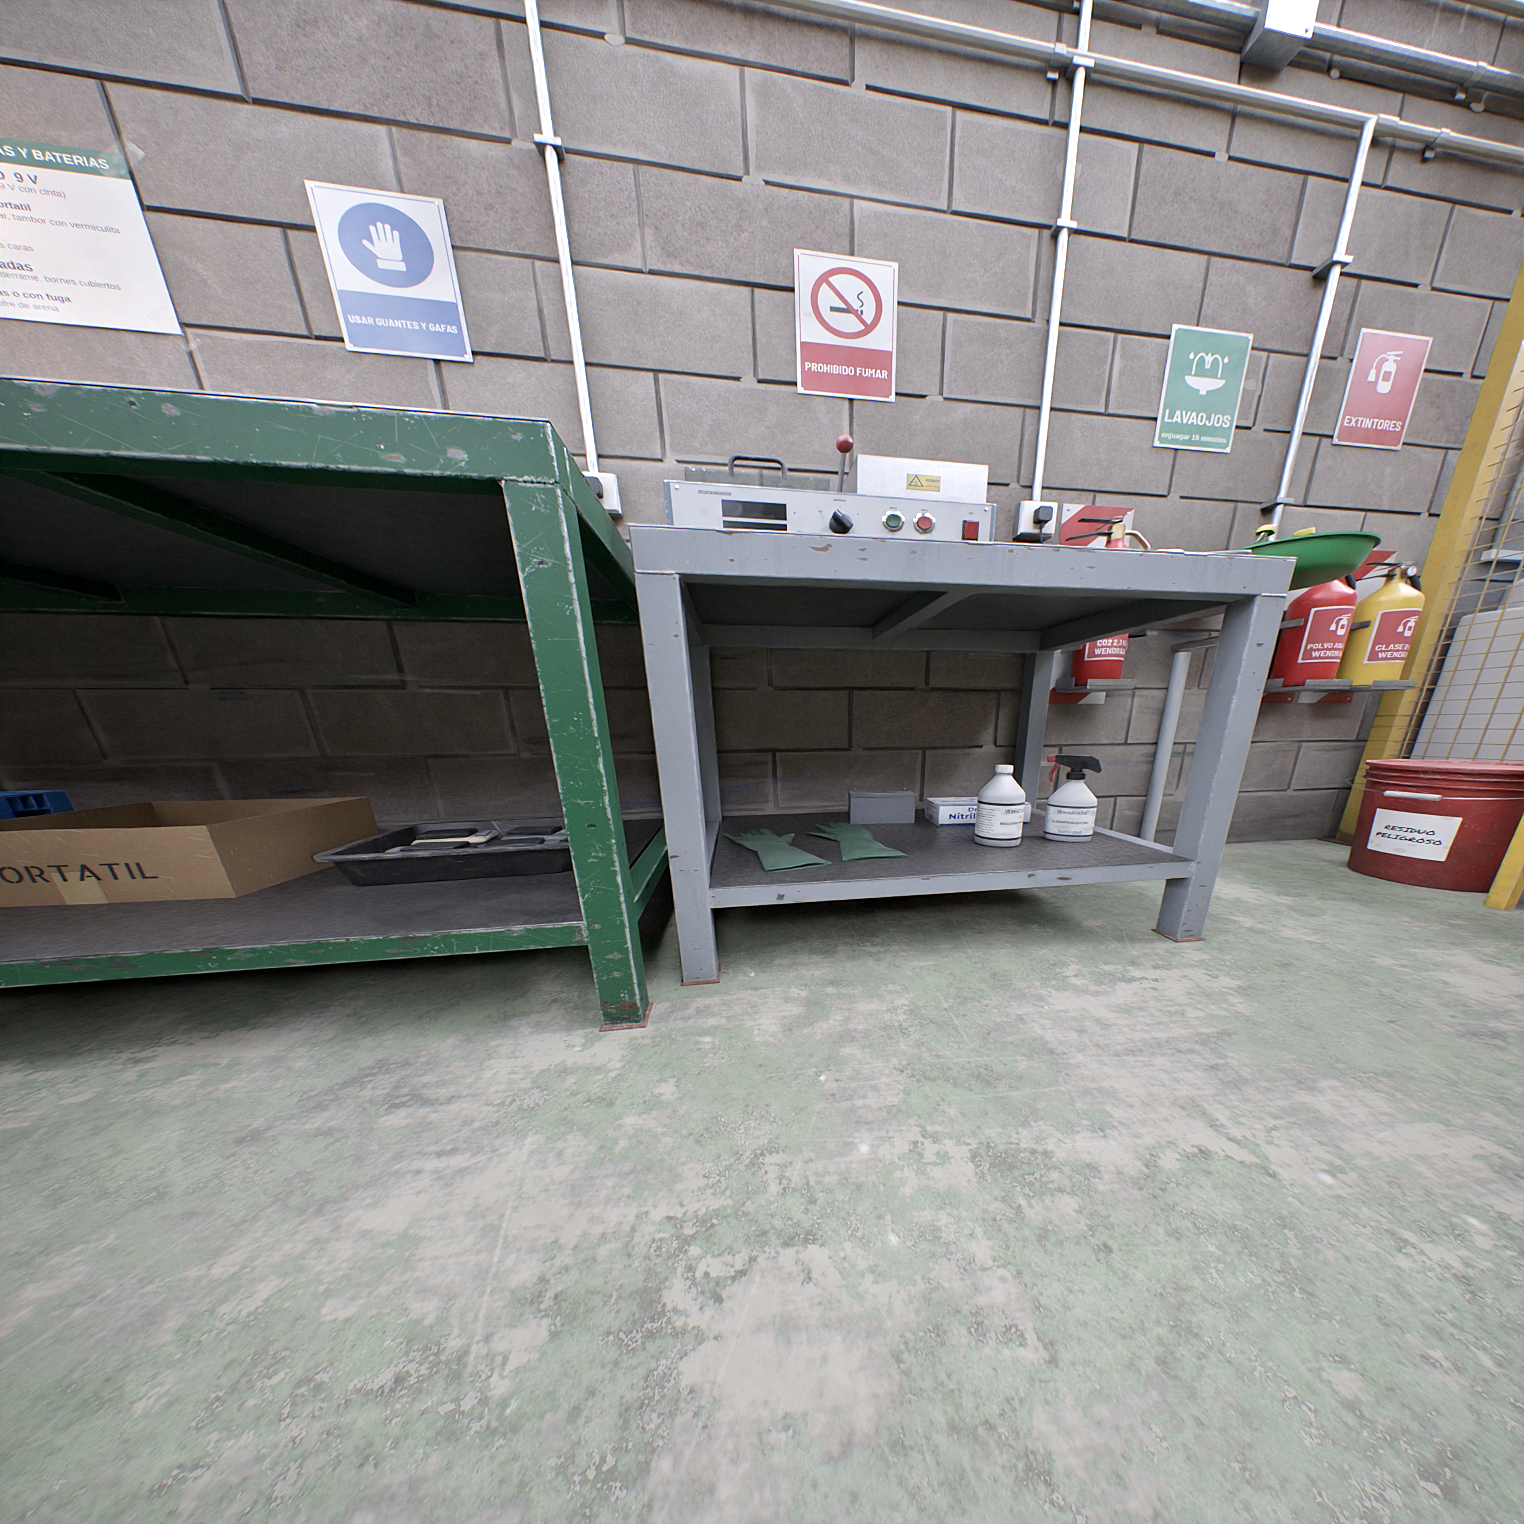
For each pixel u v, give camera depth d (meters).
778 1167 0.438
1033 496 1.157
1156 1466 0.260
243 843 0.705
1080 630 1.086
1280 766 1.522
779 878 0.755
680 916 0.714
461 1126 0.487
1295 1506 0.247
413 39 0.812
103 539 0.707
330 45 0.800
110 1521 0.245
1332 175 1.074
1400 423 1.256
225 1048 0.609
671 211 0.922
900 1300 0.336
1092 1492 0.252
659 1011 0.679
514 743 1.161
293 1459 0.266
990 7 0.908
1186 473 1.214
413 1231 0.385
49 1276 0.356
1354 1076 0.544
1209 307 1.114
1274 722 1.471
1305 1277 0.348
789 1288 0.344
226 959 0.543
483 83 0.838
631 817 1.253
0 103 0.765
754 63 0.883
